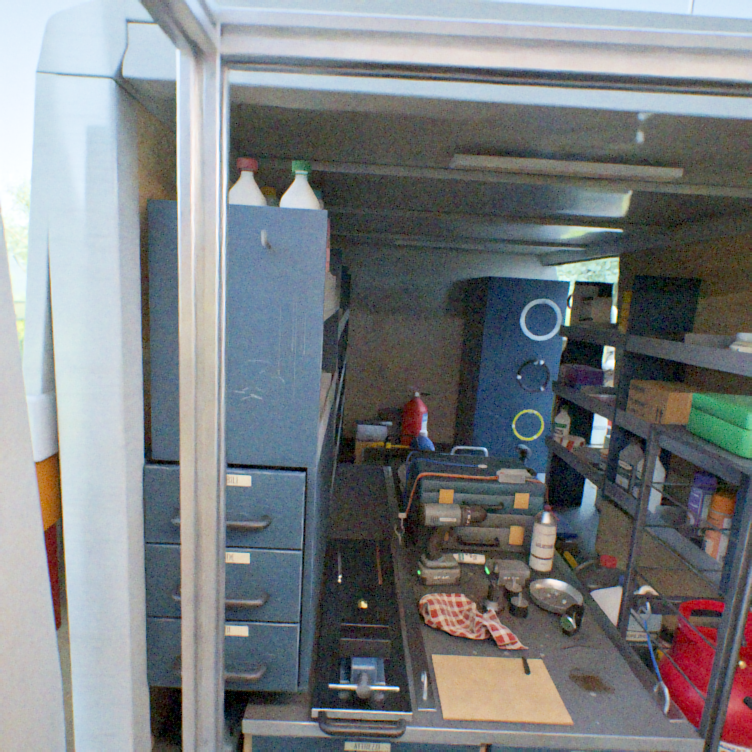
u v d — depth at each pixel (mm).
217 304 537
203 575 593
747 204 1588
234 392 860
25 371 770
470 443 3266
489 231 2549
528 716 1017
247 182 851
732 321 1785
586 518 2604
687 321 1921
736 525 1342
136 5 682
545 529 1536
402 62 490
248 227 811
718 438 1050
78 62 694
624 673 1162
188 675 617
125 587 837
